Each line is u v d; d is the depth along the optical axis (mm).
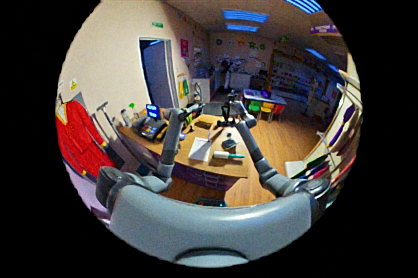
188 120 833
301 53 2536
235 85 4266
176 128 379
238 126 521
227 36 3504
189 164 576
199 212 59
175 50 1709
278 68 3557
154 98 2464
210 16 1774
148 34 906
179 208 61
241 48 3672
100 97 515
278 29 1648
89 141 313
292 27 1077
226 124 919
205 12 1517
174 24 1345
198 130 870
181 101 2431
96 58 322
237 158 608
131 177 145
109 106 656
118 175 95
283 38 1712
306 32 834
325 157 410
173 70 1848
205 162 592
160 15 898
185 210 59
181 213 53
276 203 54
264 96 2222
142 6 475
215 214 57
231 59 3909
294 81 3521
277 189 165
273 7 690
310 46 1426
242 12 1266
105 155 505
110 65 547
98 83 454
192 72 2776
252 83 4480
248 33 3052
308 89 3307
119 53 606
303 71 2873
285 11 610
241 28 2447
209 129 881
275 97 2341
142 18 635
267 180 255
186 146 710
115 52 544
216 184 785
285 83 3804
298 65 2970
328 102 1640
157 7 723
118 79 720
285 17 825
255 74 3799
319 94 3005
